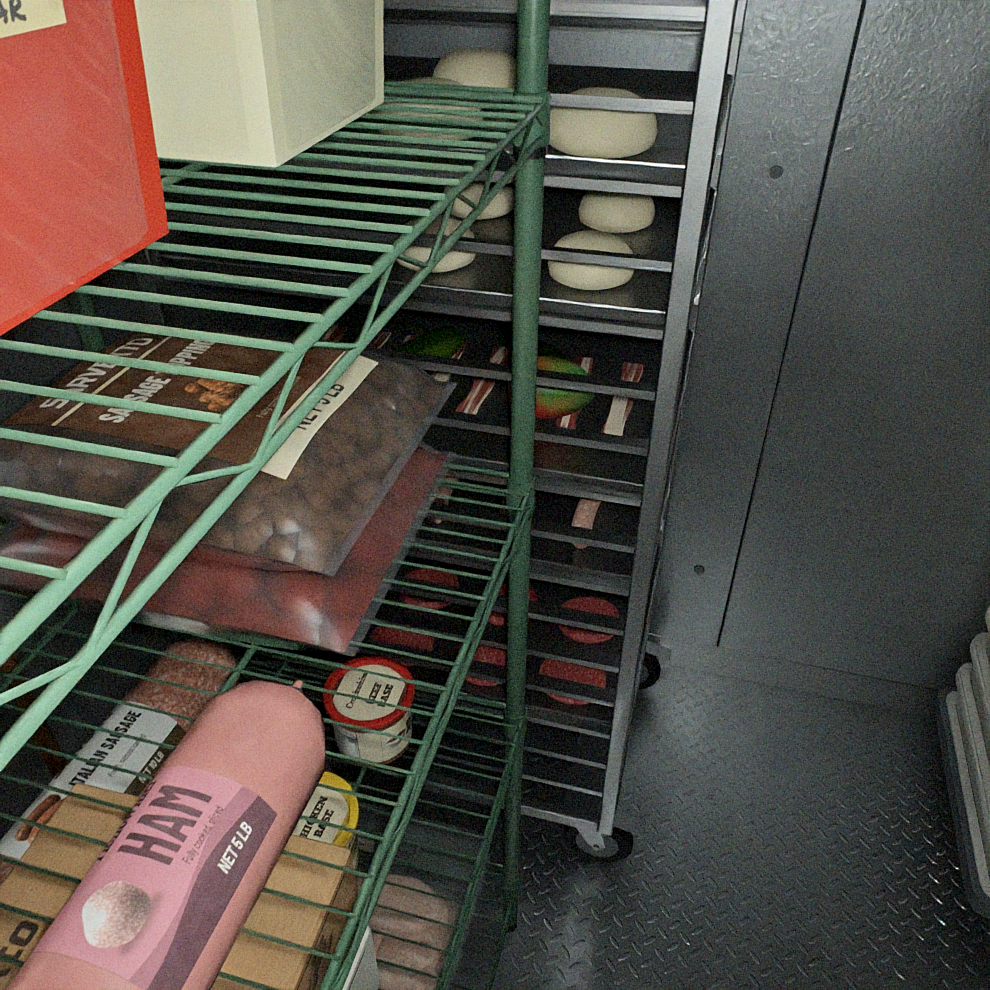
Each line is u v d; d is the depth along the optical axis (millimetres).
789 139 1267
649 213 1167
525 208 730
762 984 1405
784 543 1684
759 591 1769
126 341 808
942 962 1433
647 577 1097
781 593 1757
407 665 1442
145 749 981
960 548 1585
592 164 855
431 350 1306
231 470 305
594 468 1124
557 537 1129
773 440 1560
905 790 1696
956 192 1249
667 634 1908
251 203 1246
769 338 1451
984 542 1565
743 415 1548
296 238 423
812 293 1389
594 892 1529
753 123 1268
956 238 1284
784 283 1391
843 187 1285
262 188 1276
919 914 1498
